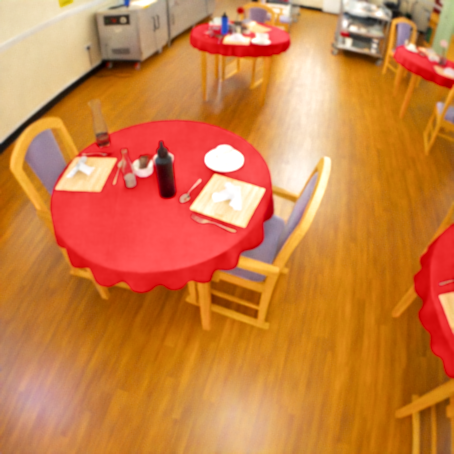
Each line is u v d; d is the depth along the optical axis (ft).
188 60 14.665
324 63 15.138
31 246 7.194
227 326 6.123
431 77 9.657
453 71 9.505
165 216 4.549
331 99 12.327
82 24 11.785
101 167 5.185
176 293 6.564
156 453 4.498
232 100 11.845
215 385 5.356
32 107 10.751
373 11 14.788
